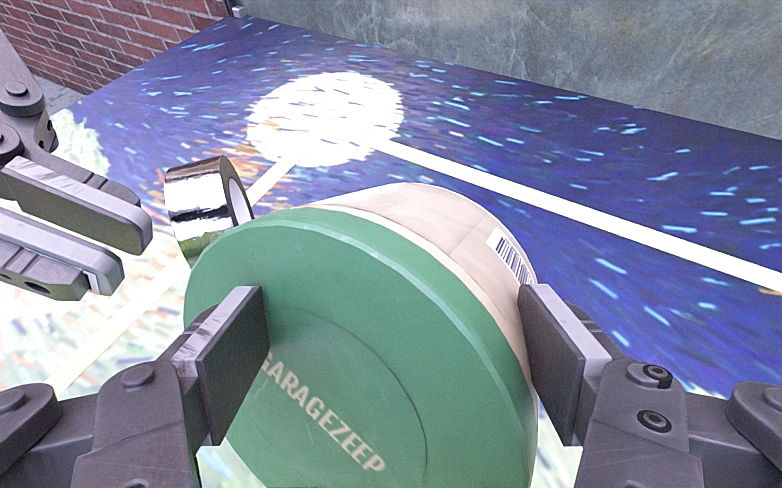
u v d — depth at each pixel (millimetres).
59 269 106
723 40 472
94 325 399
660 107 559
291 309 107
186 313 133
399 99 618
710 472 62
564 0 526
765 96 490
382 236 94
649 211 452
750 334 357
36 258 106
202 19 1244
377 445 109
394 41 705
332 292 98
